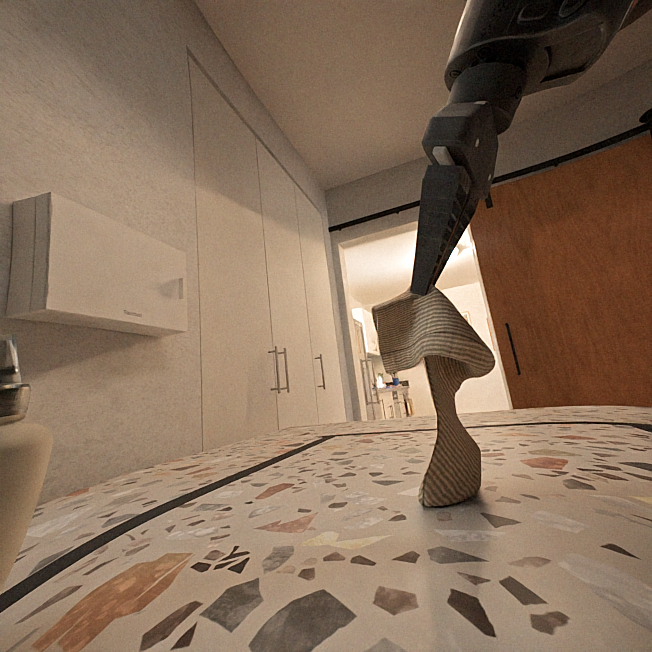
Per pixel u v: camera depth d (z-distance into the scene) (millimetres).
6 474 213
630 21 384
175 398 974
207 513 323
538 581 178
